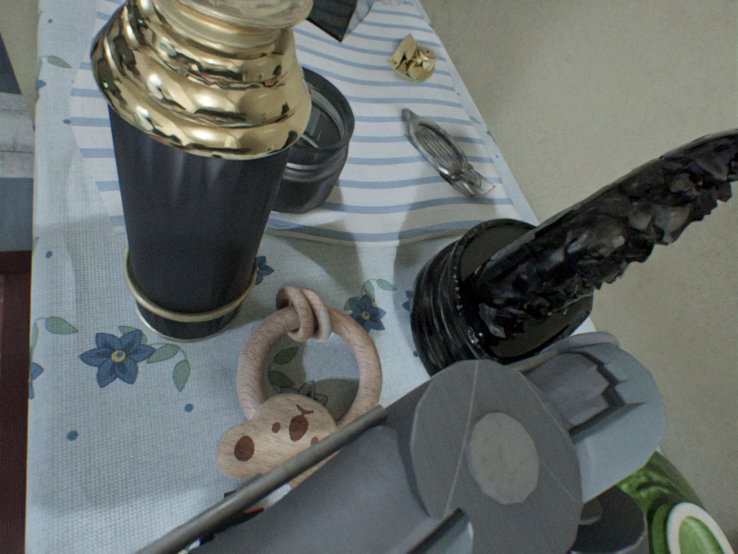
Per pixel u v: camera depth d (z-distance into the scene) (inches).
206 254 4.90
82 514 5.61
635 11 13.76
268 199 4.70
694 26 12.38
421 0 23.46
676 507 5.67
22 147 42.29
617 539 2.10
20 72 35.22
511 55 18.33
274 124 3.66
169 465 6.29
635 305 14.57
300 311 7.31
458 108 15.12
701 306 12.83
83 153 8.08
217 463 6.18
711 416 12.85
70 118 8.33
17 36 32.77
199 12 2.70
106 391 6.40
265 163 3.95
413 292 8.78
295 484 6.28
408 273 10.24
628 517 2.24
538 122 17.40
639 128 13.96
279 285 8.57
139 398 6.54
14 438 31.17
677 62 12.84
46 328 6.50
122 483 5.95
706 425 12.98
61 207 7.46
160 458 6.28
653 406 2.06
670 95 13.08
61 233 7.25
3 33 32.29
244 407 6.66
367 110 12.74
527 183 18.16
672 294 13.51
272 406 6.60
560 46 16.23
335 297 9.00
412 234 10.89
